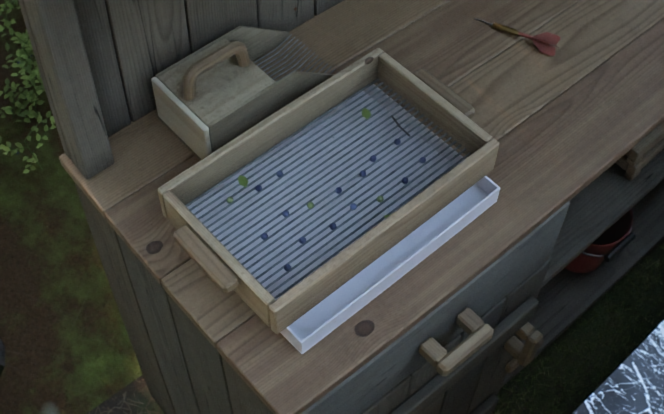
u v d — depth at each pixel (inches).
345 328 42.55
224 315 42.74
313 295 40.88
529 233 46.82
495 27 54.57
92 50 43.83
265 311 40.13
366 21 54.74
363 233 43.70
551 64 53.14
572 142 49.64
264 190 46.91
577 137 49.86
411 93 48.00
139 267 48.20
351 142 46.94
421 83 47.28
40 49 40.57
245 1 49.49
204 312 42.80
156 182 47.21
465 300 46.13
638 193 65.49
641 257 78.68
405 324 42.76
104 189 46.84
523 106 51.08
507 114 50.68
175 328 49.57
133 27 44.82
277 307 39.30
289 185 45.22
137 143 48.71
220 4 48.24
